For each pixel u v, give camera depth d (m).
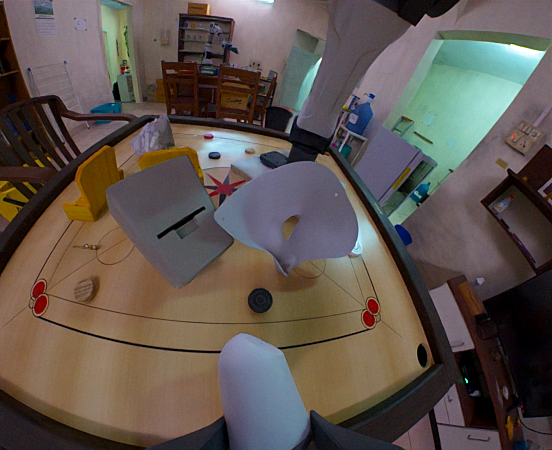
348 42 0.081
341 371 0.148
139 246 0.108
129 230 0.098
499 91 0.983
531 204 0.383
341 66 0.106
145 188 0.101
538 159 0.312
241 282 0.189
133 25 1.145
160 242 0.107
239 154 0.390
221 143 0.407
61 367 0.052
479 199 0.697
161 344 0.117
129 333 0.109
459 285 0.622
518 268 0.439
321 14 1.783
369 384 0.141
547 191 0.288
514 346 0.299
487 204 0.624
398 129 3.041
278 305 0.184
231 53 2.299
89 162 0.121
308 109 0.187
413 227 1.237
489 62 0.831
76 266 0.116
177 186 0.121
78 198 0.159
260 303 0.172
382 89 1.500
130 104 2.236
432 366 0.162
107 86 1.378
